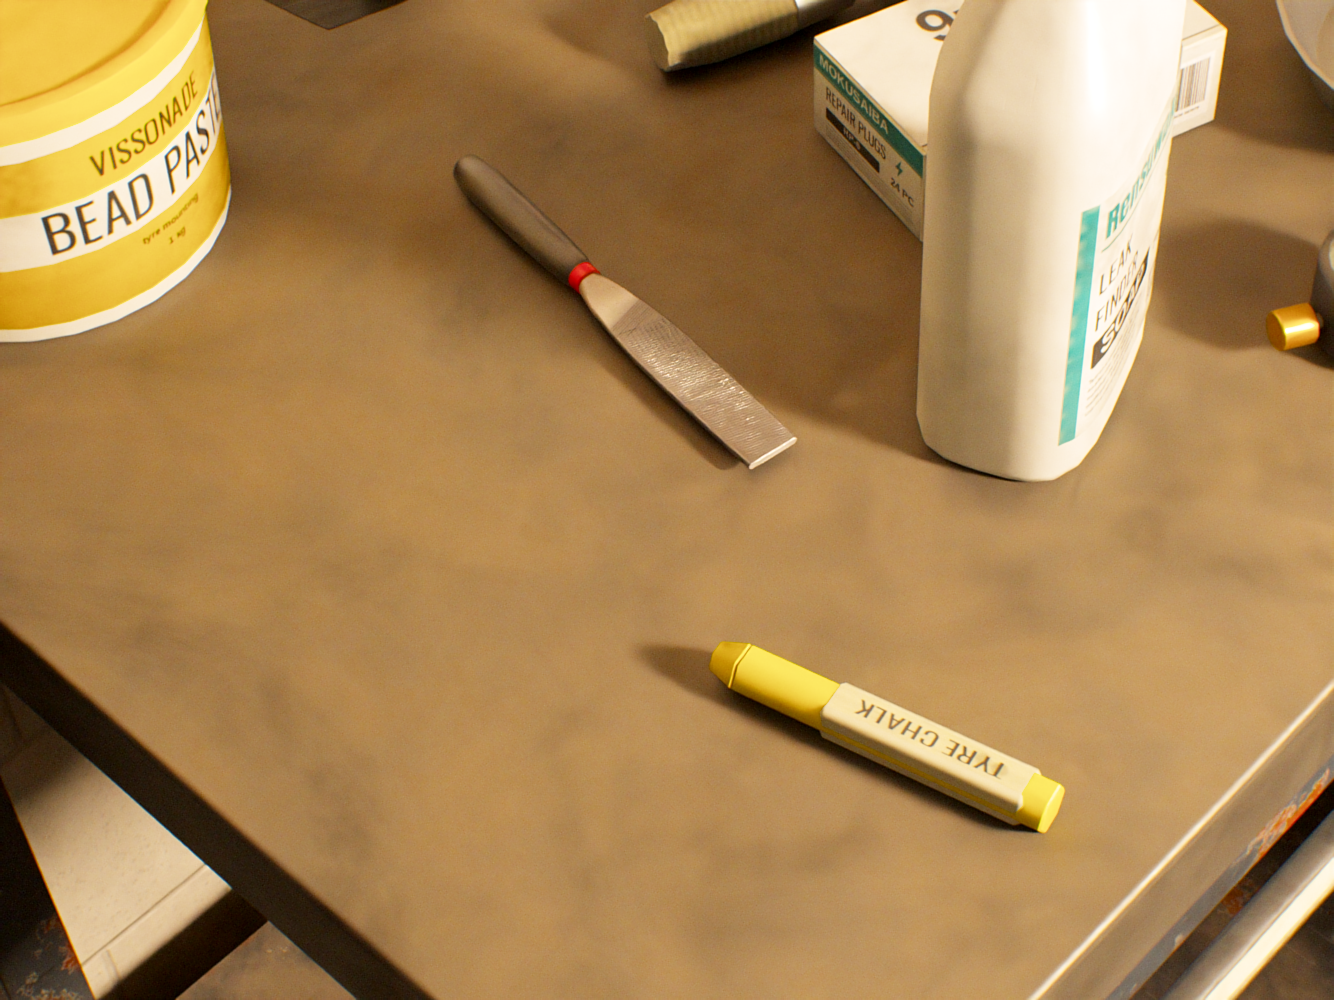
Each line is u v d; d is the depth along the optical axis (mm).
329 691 728
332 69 915
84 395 811
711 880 680
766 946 666
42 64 768
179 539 769
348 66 915
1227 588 739
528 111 894
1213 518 756
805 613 739
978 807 687
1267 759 701
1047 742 705
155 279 831
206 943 1564
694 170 870
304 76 913
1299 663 719
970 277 711
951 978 657
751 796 698
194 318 832
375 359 816
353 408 802
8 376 818
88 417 804
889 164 836
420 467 784
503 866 686
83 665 738
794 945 666
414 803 701
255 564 761
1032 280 703
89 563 764
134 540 769
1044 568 747
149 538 770
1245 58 897
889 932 667
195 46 801
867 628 735
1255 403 787
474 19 930
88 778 1389
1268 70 892
